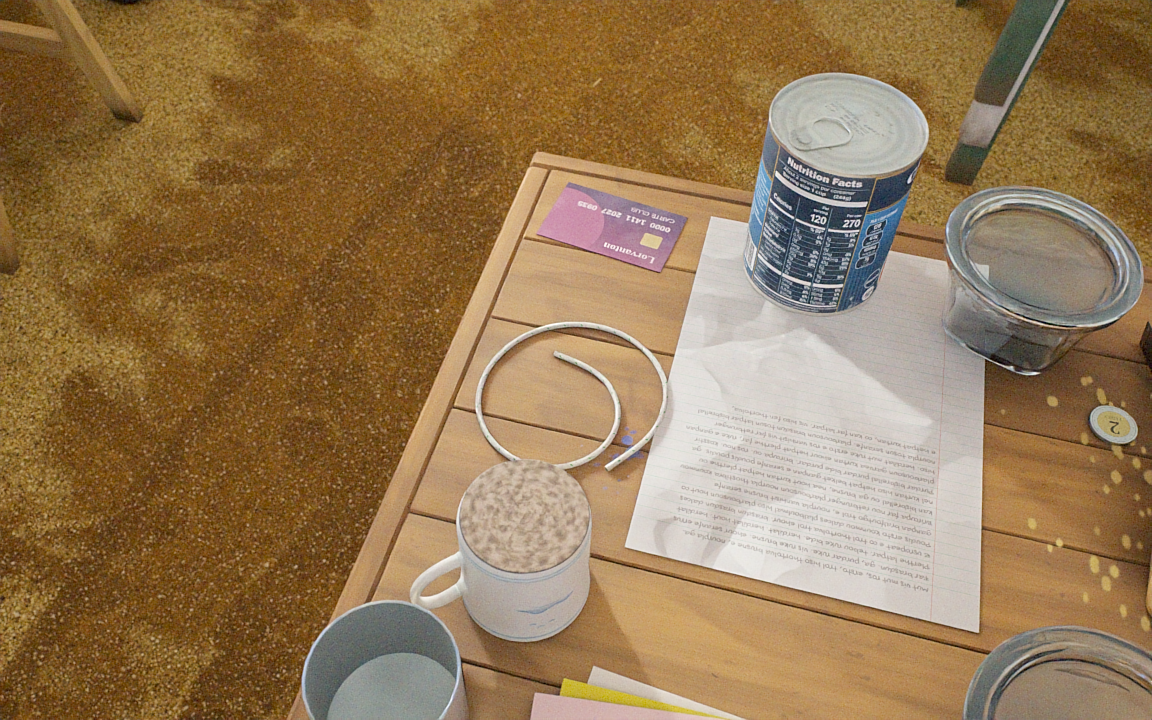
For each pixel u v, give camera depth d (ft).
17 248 5.643
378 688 1.619
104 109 6.389
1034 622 1.714
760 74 6.732
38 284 5.483
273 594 4.412
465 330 2.081
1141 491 1.876
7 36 5.835
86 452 4.837
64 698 4.119
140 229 5.751
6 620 4.317
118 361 5.174
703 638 1.687
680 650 1.673
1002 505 1.852
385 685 1.623
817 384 2.010
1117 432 1.943
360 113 6.411
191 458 4.828
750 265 2.150
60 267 5.562
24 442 4.866
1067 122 6.484
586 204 2.312
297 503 4.689
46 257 5.605
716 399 1.983
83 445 4.861
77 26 5.609
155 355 5.202
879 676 1.653
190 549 4.536
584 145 6.262
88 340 5.254
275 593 4.415
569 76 6.682
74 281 5.501
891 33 7.043
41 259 5.596
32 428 4.915
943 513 1.836
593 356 2.047
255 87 6.551
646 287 2.164
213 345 5.249
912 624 1.708
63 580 4.434
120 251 5.643
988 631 1.702
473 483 1.609
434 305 5.443
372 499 4.709
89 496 4.692
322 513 4.660
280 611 4.365
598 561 1.769
